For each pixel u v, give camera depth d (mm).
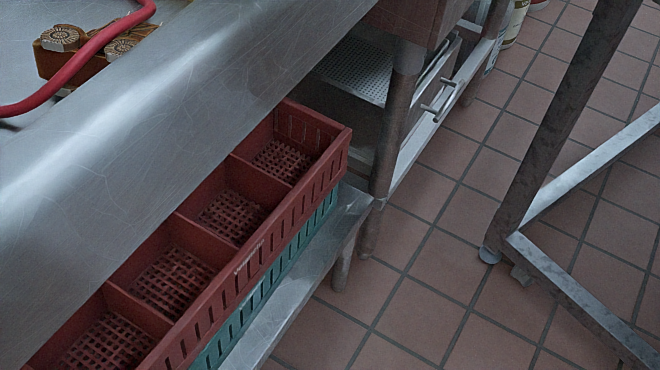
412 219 1417
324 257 980
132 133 275
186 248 831
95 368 730
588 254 1395
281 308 918
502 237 1265
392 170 1098
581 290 1199
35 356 685
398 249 1362
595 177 1545
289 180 927
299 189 806
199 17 313
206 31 308
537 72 1784
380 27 865
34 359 686
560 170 1550
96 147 262
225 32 314
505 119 1650
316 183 854
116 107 271
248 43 328
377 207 1168
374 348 1212
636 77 1806
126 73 283
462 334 1246
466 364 1207
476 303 1293
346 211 1040
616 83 1781
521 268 1263
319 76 1097
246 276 779
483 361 1213
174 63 293
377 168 1093
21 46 393
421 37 840
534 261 1233
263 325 899
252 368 858
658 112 1544
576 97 965
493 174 1524
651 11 2027
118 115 270
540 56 1832
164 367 682
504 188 1498
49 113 265
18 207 238
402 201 1448
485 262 1359
